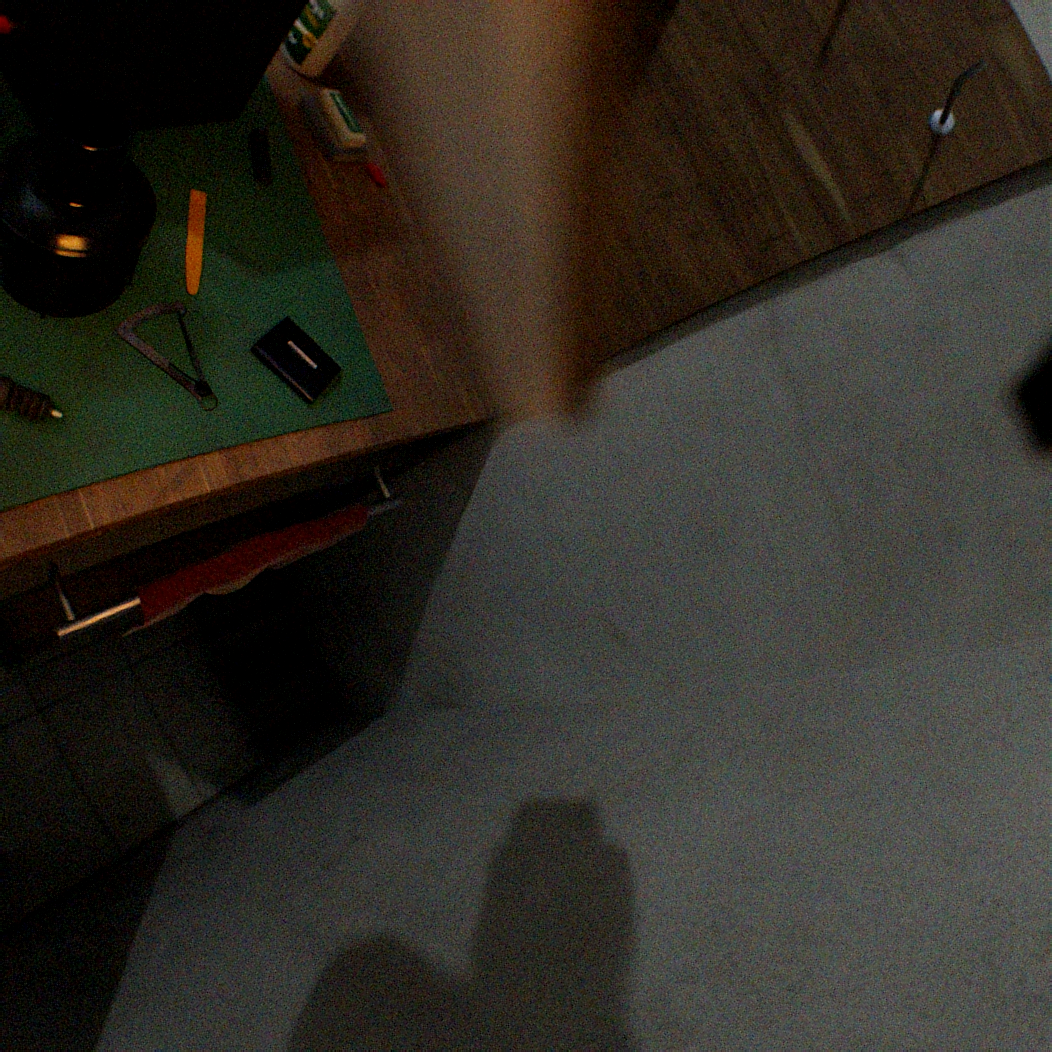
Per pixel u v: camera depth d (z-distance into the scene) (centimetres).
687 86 39.8
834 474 48.0
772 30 33.9
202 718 98.1
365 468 64.1
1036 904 20.3
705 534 57.8
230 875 60.1
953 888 24.3
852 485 47.3
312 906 48.5
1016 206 30.9
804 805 38.1
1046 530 37.8
